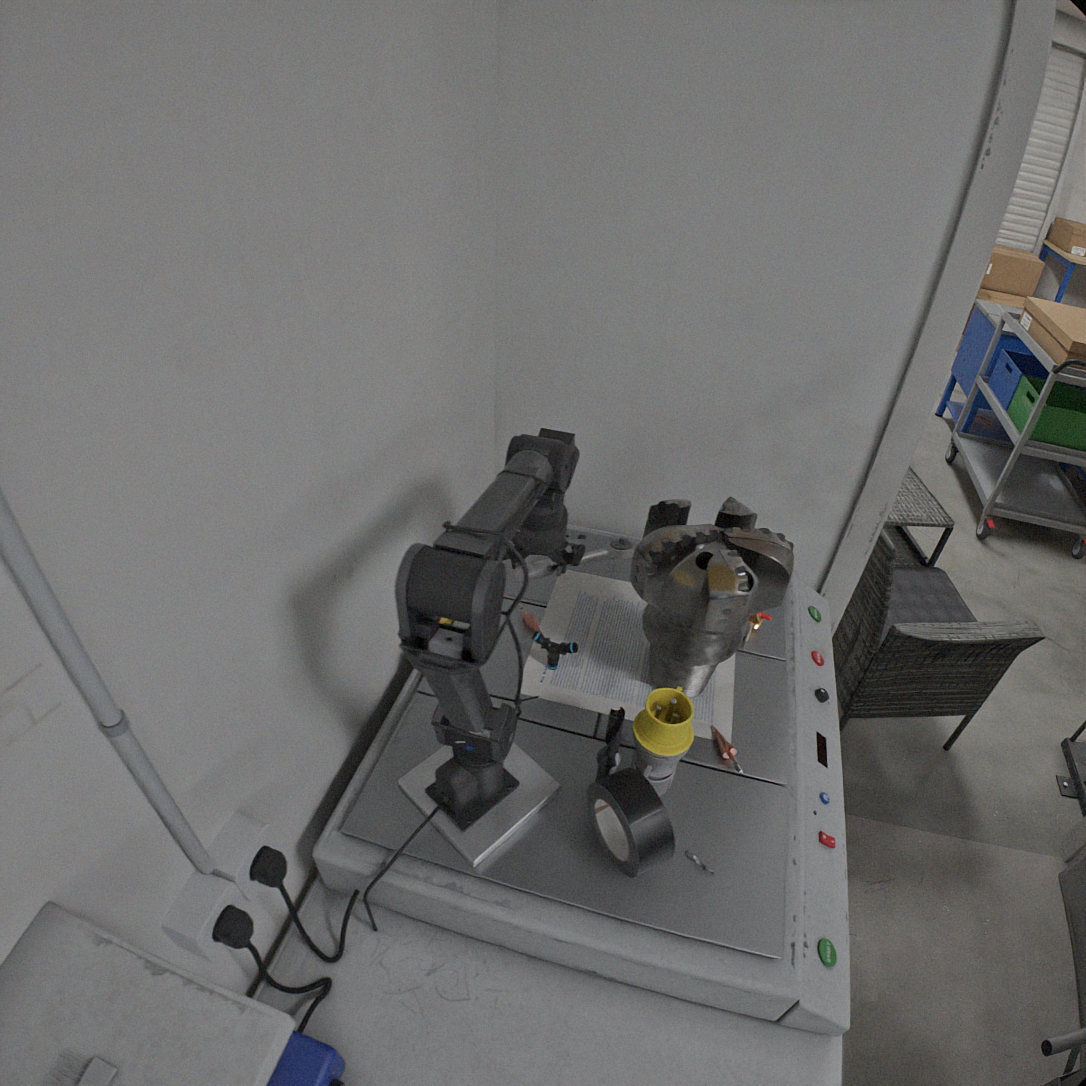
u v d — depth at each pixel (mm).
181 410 515
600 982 807
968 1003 1468
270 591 694
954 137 853
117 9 357
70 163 365
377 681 1035
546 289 1169
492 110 998
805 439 1199
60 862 466
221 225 509
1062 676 2346
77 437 423
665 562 845
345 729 952
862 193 936
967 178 878
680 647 907
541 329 1217
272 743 758
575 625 1130
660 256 1081
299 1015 758
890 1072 1356
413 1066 722
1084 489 3451
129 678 514
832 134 901
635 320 1158
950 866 1767
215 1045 392
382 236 765
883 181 917
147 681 536
